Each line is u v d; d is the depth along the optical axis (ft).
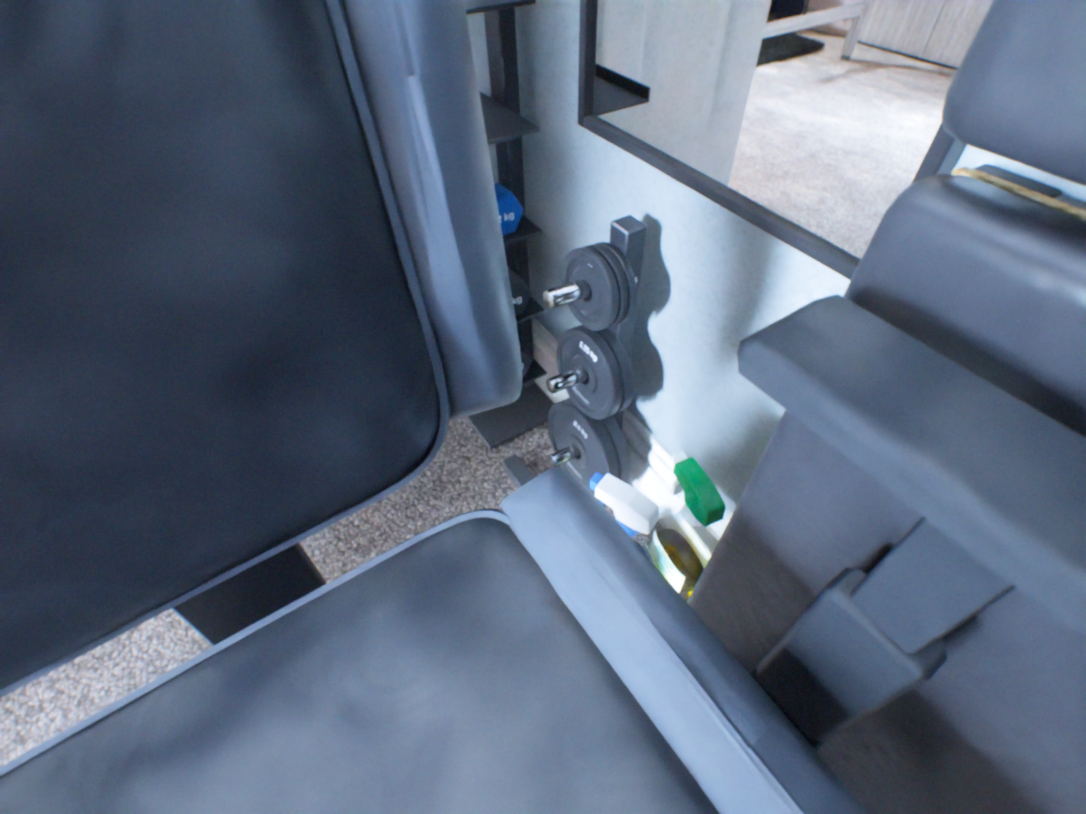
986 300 0.740
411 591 1.114
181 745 0.933
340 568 2.826
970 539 0.568
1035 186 1.017
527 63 2.341
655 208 2.049
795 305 1.694
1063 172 0.641
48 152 0.564
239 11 0.587
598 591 1.084
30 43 0.520
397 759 0.924
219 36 0.587
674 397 2.483
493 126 2.179
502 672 1.014
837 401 0.660
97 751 0.938
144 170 0.617
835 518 1.103
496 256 0.966
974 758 1.036
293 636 1.060
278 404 0.848
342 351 0.861
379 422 0.963
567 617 1.099
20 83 0.529
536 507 1.232
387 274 0.860
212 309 0.716
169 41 0.569
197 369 0.739
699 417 2.384
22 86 0.531
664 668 0.983
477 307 0.971
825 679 1.015
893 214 0.808
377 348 0.896
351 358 0.877
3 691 0.857
